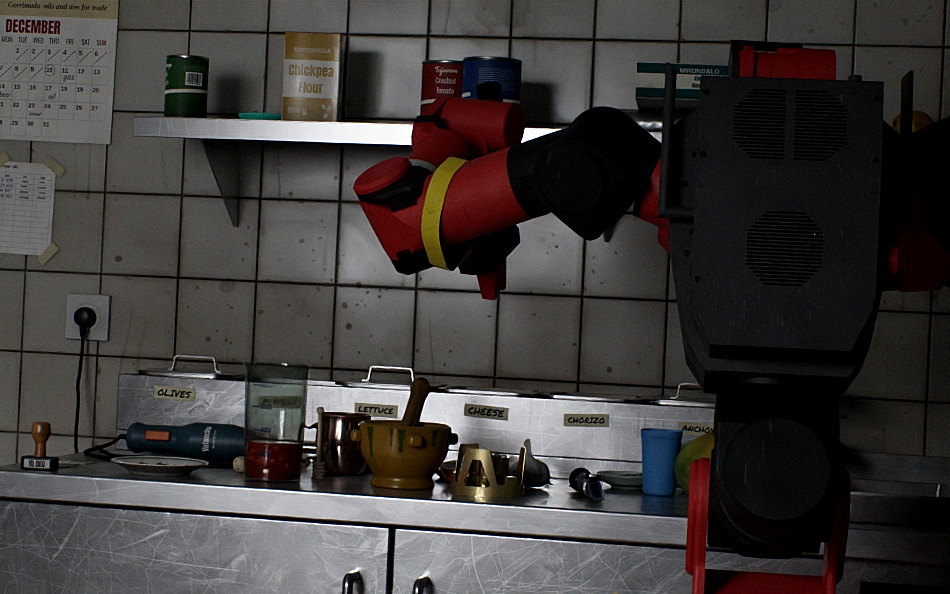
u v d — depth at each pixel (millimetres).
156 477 3025
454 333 3606
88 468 3117
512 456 3351
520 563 2900
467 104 2704
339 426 3185
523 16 3586
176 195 3712
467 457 2975
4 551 3058
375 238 3636
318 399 3418
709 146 2170
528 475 3121
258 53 3683
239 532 2984
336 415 3187
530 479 3123
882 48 3461
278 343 3671
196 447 3349
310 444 3333
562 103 3570
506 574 2904
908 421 3447
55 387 3756
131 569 3017
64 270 3754
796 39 3490
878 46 3462
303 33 3485
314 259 3658
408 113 3626
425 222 2428
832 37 3478
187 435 3354
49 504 3044
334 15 3655
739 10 3510
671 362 3528
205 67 3497
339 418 3186
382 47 3637
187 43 3710
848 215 2148
